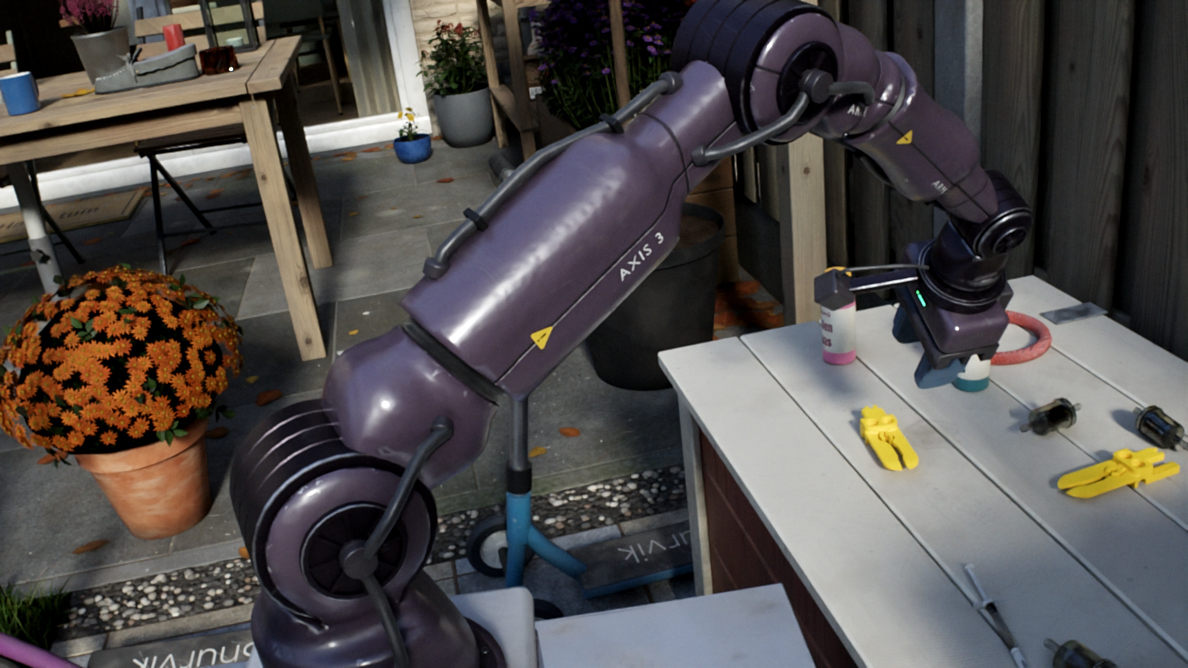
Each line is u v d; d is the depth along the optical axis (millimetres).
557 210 447
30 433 2386
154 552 1862
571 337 467
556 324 457
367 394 428
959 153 611
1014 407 1018
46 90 2675
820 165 1879
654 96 479
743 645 784
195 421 1865
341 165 4598
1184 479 869
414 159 4437
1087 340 1134
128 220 4151
